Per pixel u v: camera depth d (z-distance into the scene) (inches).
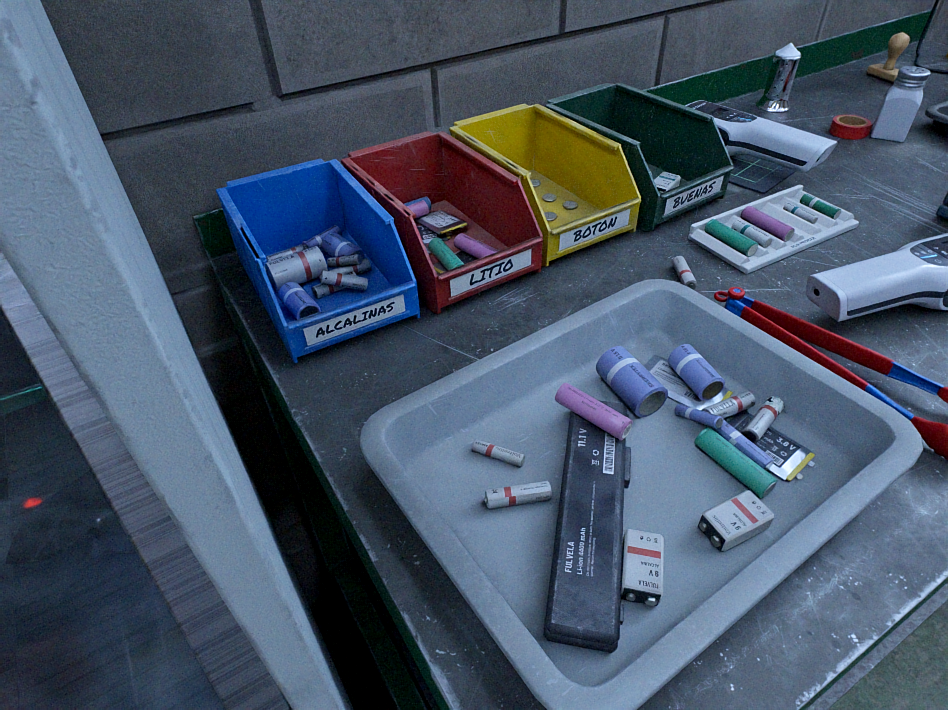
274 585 8.99
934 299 23.68
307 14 25.93
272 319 24.33
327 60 27.40
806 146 31.38
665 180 31.90
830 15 43.95
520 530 17.79
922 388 21.11
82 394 8.92
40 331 8.47
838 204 31.44
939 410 20.88
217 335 32.30
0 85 4.20
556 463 19.55
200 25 24.14
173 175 26.73
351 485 19.36
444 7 28.83
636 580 15.83
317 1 25.85
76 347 5.48
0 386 20.91
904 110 35.59
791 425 20.40
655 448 19.86
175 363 6.22
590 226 27.67
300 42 26.40
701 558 16.95
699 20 37.63
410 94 30.37
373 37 27.89
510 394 21.24
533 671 13.17
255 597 8.88
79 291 5.23
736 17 39.15
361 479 19.52
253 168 28.38
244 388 35.18
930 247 24.24
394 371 23.22
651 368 22.41
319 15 26.19
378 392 22.41
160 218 27.48
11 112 4.31
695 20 37.46
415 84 30.22
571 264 28.17
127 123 24.70
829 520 15.66
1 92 4.22
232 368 33.97
